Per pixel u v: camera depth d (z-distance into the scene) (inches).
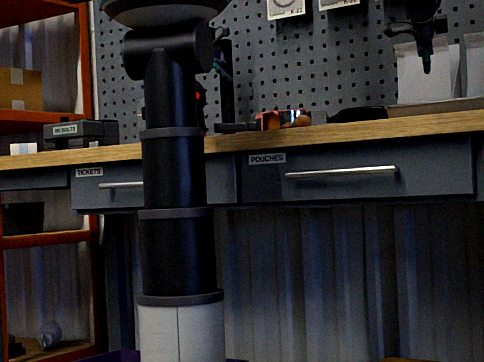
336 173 61.95
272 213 94.24
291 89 89.87
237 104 93.95
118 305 104.05
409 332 84.48
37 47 115.14
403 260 84.58
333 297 90.18
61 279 114.05
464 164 57.86
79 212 80.40
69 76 111.80
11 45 118.02
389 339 86.60
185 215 56.14
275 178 66.70
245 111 93.37
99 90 105.96
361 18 84.88
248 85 93.02
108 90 105.08
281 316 93.74
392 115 62.28
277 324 94.38
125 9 56.09
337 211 89.24
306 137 63.43
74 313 112.49
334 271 89.91
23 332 118.46
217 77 95.40
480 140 57.93
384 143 61.23
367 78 84.74
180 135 56.47
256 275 95.46
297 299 92.77
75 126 91.12
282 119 74.15
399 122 59.08
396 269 85.07
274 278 94.40
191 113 57.47
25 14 109.17
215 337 56.83
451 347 82.82
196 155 57.14
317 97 88.10
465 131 56.41
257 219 95.27
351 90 85.81
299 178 65.44
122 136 104.01
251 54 92.64
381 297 86.94
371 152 61.85
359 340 88.58
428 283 83.96
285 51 92.52
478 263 80.71
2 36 119.17
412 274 84.59
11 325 120.26
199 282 56.55
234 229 97.16
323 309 90.93
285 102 90.36
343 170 61.60
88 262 109.93
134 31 58.60
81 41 107.23
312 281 90.70
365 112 78.43
